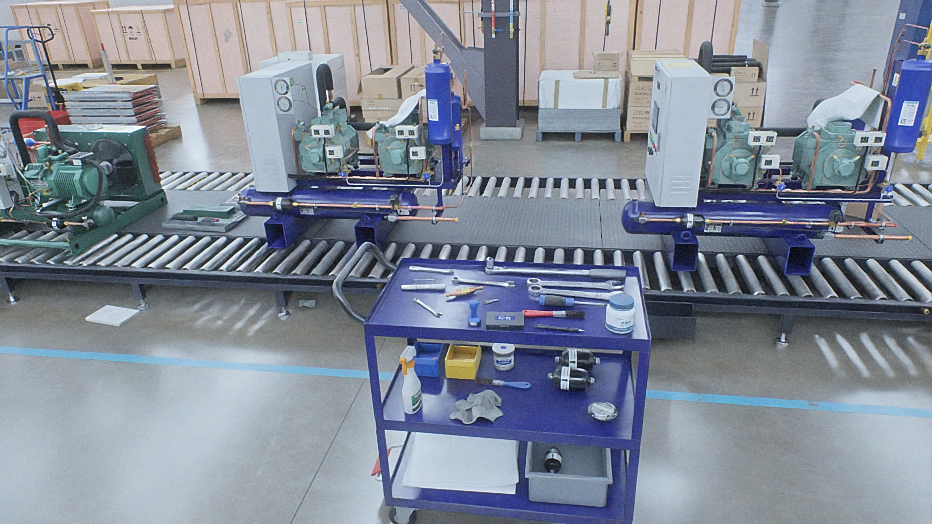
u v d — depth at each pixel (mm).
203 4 8912
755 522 2246
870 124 3346
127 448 2710
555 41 7855
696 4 7432
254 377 3147
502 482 2217
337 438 2721
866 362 3082
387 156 3753
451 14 7916
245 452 2662
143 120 7337
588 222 4110
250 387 3074
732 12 7407
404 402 2052
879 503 2303
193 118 8700
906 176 5514
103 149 4404
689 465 2506
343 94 7658
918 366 3038
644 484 2425
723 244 3730
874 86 9043
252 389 3058
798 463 2495
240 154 6930
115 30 13169
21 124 7229
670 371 3072
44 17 13379
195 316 3723
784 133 3688
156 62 13255
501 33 6670
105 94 7030
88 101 7174
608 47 7787
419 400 2075
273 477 2526
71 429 2836
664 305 3251
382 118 6906
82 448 2720
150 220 4424
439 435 2405
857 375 2992
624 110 7223
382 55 8269
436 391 2172
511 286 2079
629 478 1959
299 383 3089
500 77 6865
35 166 3826
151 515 2371
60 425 2864
